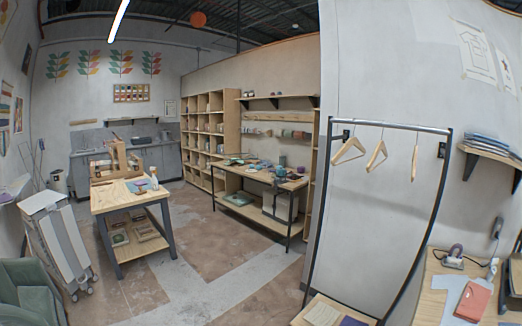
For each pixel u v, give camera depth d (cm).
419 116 77.3
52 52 216.8
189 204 317.3
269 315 125.1
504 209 37.9
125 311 110.6
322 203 98.5
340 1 91.1
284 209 220.0
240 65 292.2
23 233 128.8
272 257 195.2
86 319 86.1
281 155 264.0
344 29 95.1
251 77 279.9
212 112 308.0
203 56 471.5
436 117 70.8
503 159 32.7
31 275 56.9
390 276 95.1
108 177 193.7
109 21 294.6
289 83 236.0
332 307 114.0
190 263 181.0
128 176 211.1
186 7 347.0
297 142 242.7
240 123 311.1
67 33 232.4
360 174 105.6
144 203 156.0
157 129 427.7
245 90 293.1
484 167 52.6
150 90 398.1
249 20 438.8
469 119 57.1
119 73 340.5
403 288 68.5
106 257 168.1
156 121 420.9
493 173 47.6
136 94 376.6
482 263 41.3
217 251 203.3
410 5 62.9
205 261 186.0
